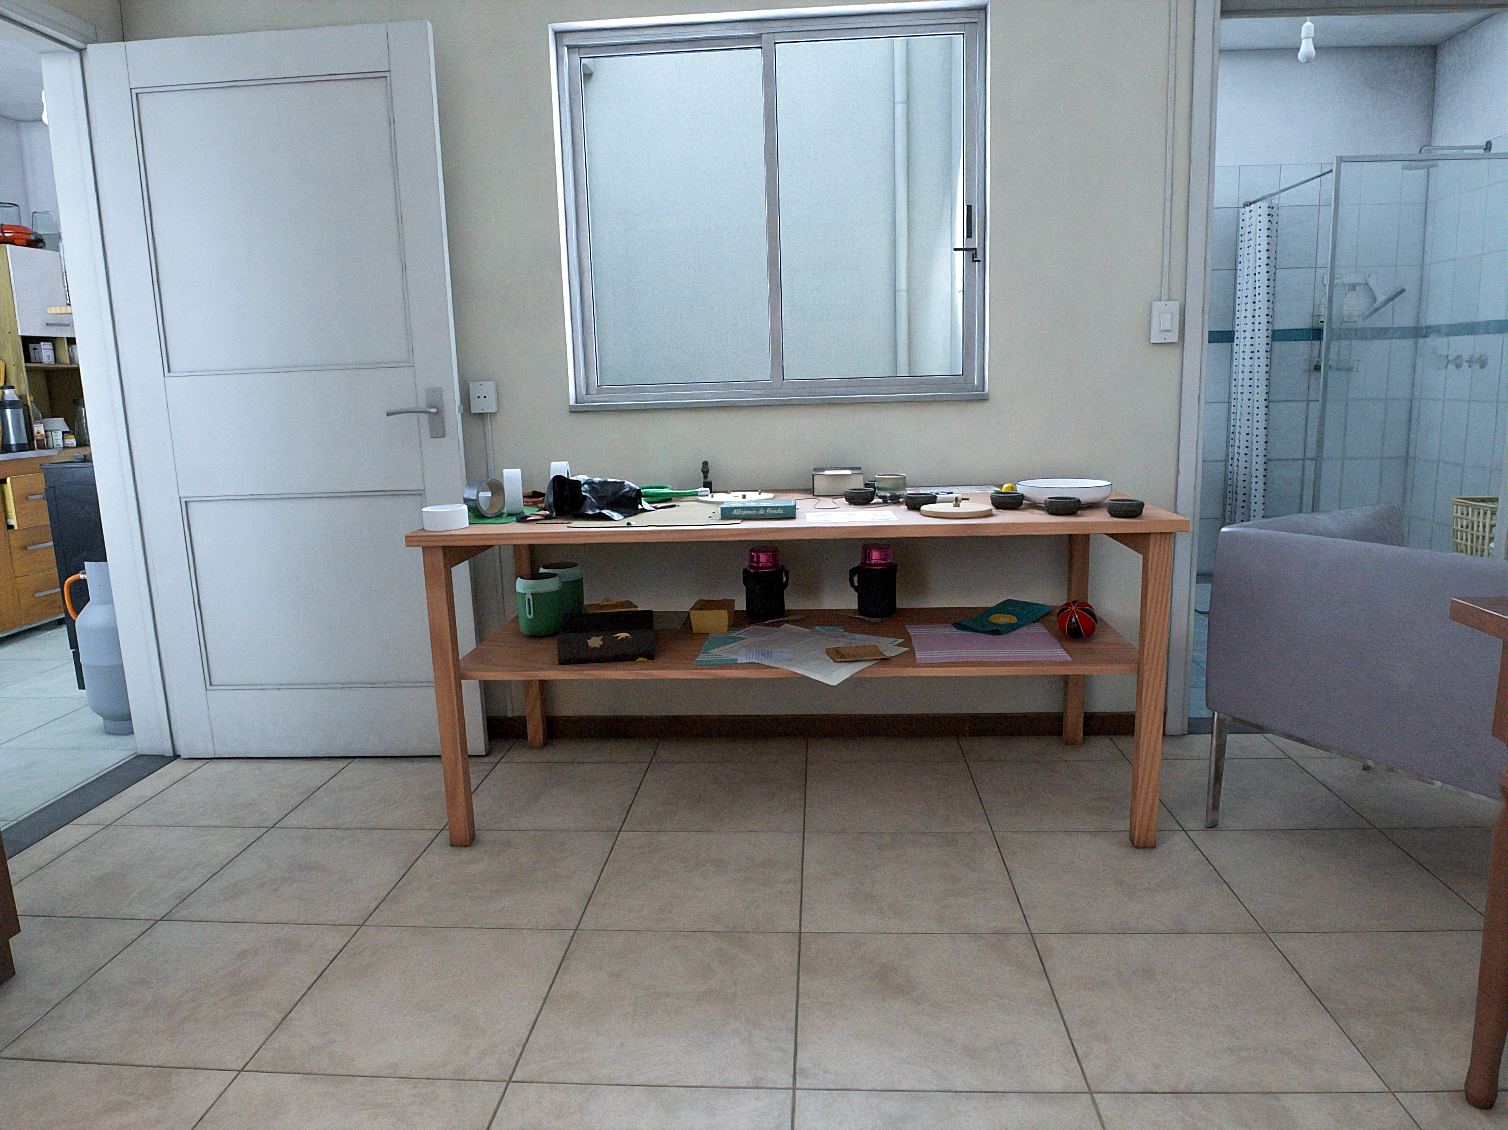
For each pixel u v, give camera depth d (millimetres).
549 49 2719
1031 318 2763
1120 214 2695
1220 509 5173
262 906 2113
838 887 2132
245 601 2898
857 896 2092
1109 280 2729
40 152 5247
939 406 2827
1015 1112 1454
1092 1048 1587
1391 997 1678
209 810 2617
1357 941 1850
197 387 2772
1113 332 2754
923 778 2699
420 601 2879
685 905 2077
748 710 3038
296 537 2856
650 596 2992
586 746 3019
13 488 4464
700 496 2667
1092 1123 1425
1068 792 2575
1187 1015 1659
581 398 2968
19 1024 1712
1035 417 2813
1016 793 2581
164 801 2682
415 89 2602
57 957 1924
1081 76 2636
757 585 2701
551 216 2802
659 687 3044
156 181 2680
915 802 2548
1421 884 2043
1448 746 1815
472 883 2195
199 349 2763
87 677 3186
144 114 2648
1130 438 2806
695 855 2299
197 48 2600
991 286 2755
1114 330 2753
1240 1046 1575
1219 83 4786
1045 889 2092
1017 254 2734
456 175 2798
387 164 2652
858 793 2615
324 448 2792
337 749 2962
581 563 2988
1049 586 2902
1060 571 2891
